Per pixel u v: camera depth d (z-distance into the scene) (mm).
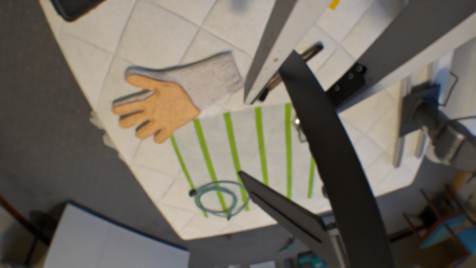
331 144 55
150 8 349
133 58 398
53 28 338
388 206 2080
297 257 2429
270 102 485
